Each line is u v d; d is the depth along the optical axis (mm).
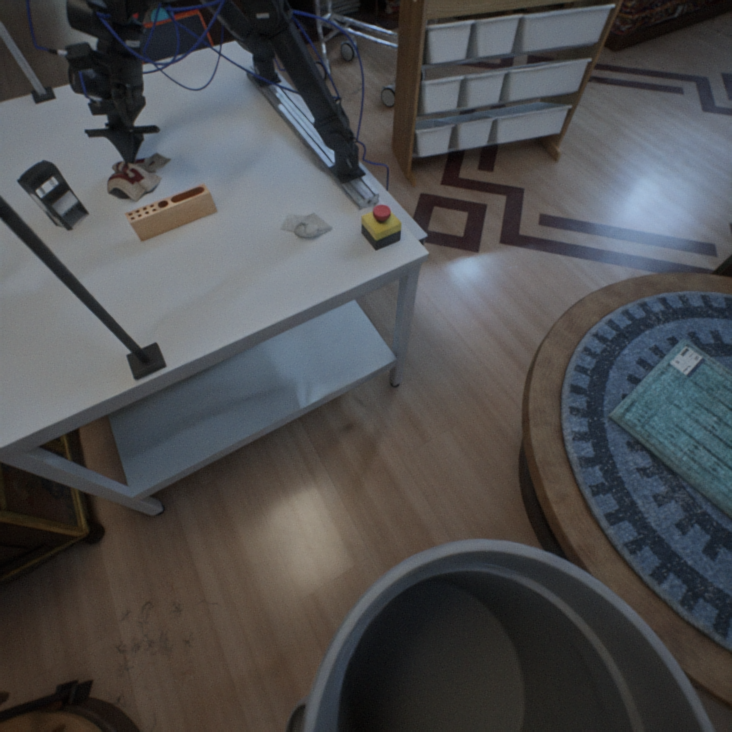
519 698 1095
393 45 2336
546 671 965
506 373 1597
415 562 638
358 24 2479
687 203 2077
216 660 1147
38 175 892
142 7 736
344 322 1438
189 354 821
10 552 1073
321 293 898
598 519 892
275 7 725
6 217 489
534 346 1658
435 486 1384
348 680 1109
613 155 2271
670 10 2793
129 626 1187
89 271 930
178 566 1264
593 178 2175
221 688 1117
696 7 2942
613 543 870
